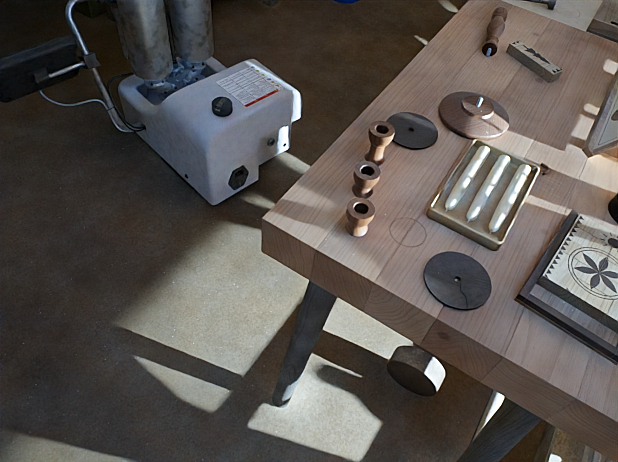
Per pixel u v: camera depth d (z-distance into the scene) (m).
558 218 0.830
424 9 2.901
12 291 1.587
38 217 1.769
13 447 1.316
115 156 1.980
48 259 1.669
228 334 1.563
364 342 1.588
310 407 1.448
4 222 1.744
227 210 1.864
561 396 0.655
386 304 0.740
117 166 1.949
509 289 0.734
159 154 1.967
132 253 1.713
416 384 1.449
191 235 1.781
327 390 1.483
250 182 1.910
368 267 0.736
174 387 1.448
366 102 2.329
